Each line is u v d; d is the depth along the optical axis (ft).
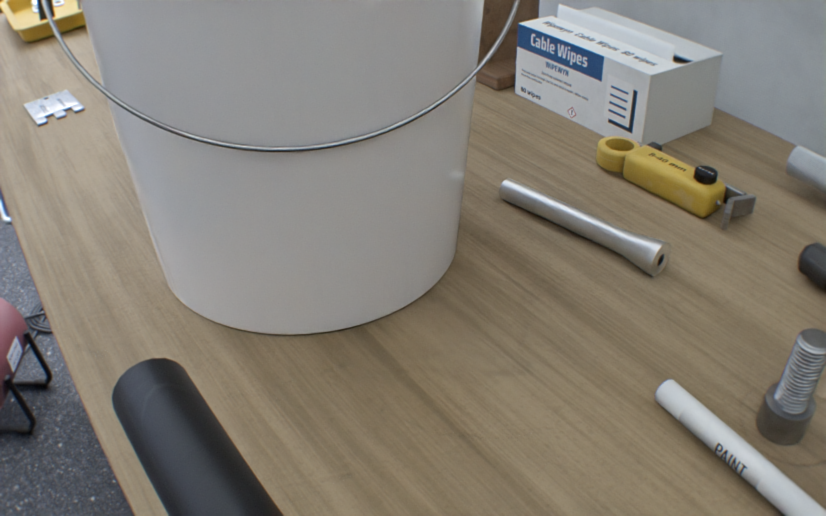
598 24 2.271
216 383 1.406
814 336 1.144
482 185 1.997
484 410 1.338
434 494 1.187
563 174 2.039
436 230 1.534
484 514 1.151
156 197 1.397
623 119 2.142
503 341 1.490
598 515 1.138
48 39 3.297
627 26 2.355
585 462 1.230
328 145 1.239
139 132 1.303
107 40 1.209
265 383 1.405
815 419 1.269
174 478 0.742
